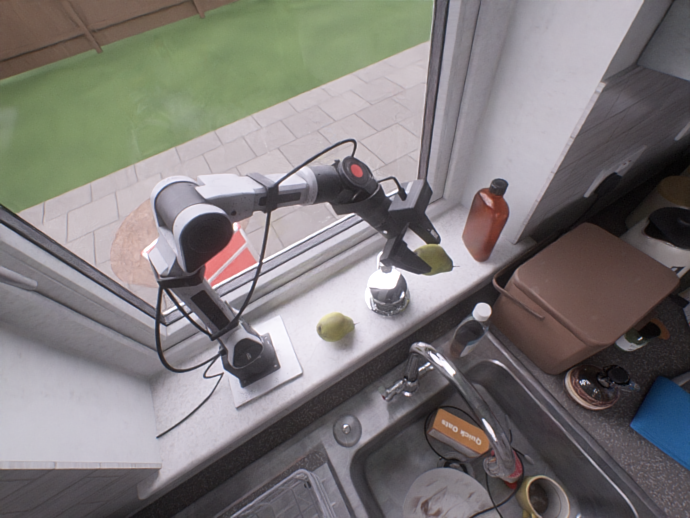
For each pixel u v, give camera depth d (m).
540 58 0.488
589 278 0.602
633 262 0.609
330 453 0.669
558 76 0.478
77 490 0.456
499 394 0.802
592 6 0.402
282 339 0.673
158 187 0.349
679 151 0.964
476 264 0.727
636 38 0.407
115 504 0.572
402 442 0.807
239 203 0.358
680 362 0.682
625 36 0.391
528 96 0.535
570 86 0.470
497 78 0.570
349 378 0.758
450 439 0.700
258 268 0.378
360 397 0.726
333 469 0.652
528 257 0.887
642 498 0.561
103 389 0.531
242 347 0.507
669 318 0.738
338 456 0.664
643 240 0.659
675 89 0.582
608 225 0.913
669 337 0.714
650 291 0.571
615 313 0.556
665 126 0.710
